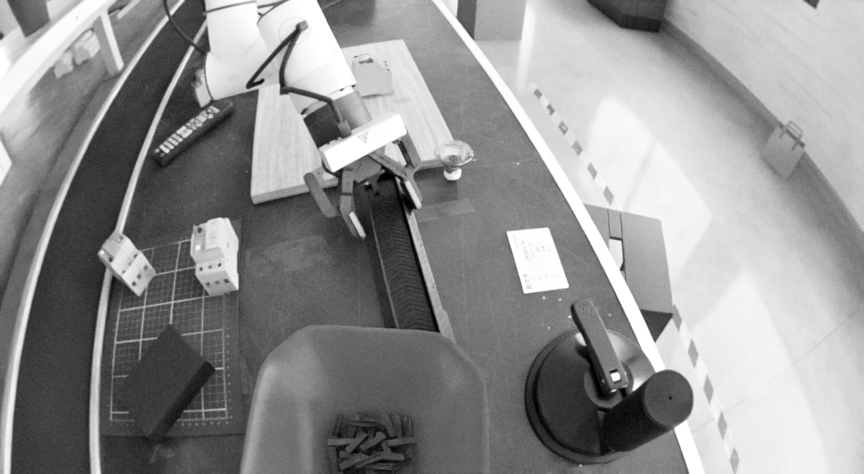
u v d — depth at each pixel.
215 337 0.451
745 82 2.245
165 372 0.387
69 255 0.512
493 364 0.451
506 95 0.746
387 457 0.366
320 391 0.405
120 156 0.659
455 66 0.808
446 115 0.704
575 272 0.523
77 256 0.512
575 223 0.571
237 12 0.468
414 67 0.769
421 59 0.824
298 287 0.501
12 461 0.286
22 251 0.496
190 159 0.642
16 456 0.293
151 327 0.450
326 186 0.595
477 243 0.546
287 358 0.388
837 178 1.631
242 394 0.415
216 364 0.431
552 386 0.410
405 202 0.550
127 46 1.038
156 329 0.450
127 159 0.652
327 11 1.011
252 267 0.515
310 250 0.534
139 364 0.387
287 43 0.426
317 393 0.403
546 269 0.524
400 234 0.552
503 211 0.579
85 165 0.651
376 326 0.475
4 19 5.313
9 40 0.435
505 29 2.386
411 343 0.408
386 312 0.468
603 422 0.367
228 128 0.690
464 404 0.379
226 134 0.679
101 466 0.328
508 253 0.538
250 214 0.568
